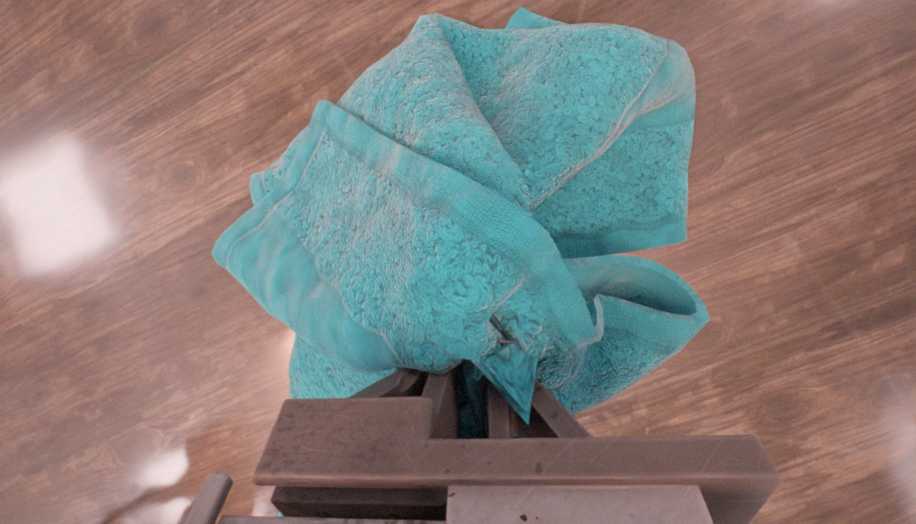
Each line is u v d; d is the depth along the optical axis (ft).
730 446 0.216
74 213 0.698
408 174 0.383
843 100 0.532
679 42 0.549
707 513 0.200
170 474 0.733
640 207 0.546
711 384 0.595
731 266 0.573
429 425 0.253
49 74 0.674
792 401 0.583
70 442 0.754
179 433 0.721
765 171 0.554
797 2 0.526
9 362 0.752
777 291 0.569
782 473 0.597
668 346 0.398
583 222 0.562
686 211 0.547
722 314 0.582
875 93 0.526
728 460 0.210
